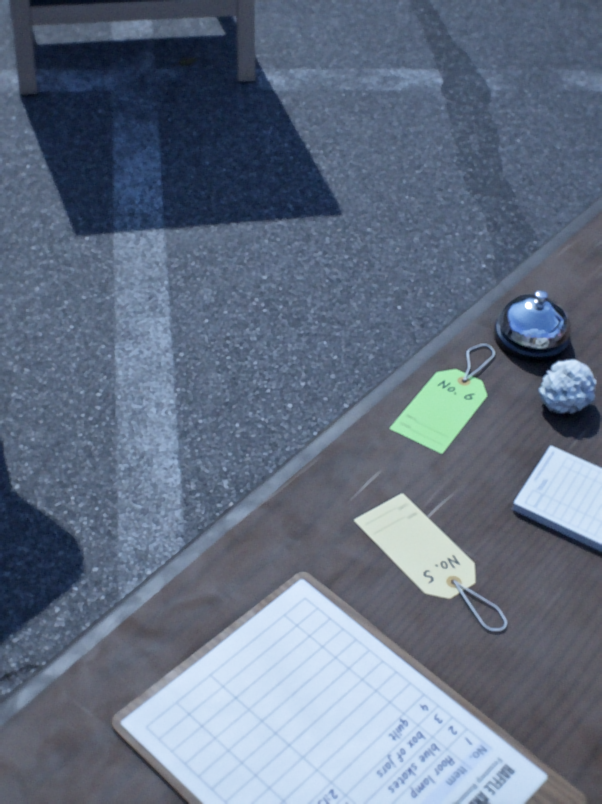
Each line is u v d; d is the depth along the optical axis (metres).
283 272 2.617
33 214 2.704
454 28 3.482
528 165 2.990
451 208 2.834
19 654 1.887
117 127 2.982
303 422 2.297
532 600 1.106
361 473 1.204
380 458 1.220
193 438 2.247
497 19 3.542
